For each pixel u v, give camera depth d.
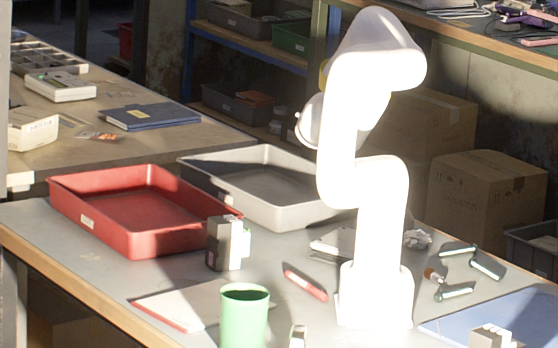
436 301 2.820
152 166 3.232
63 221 3.022
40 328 3.463
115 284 2.741
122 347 3.576
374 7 2.648
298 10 6.235
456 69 5.754
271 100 6.107
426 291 2.867
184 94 6.293
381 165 2.638
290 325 2.650
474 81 5.689
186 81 6.277
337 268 2.935
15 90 3.754
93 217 2.943
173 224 3.067
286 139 5.899
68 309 3.515
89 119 3.578
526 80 5.492
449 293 2.835
